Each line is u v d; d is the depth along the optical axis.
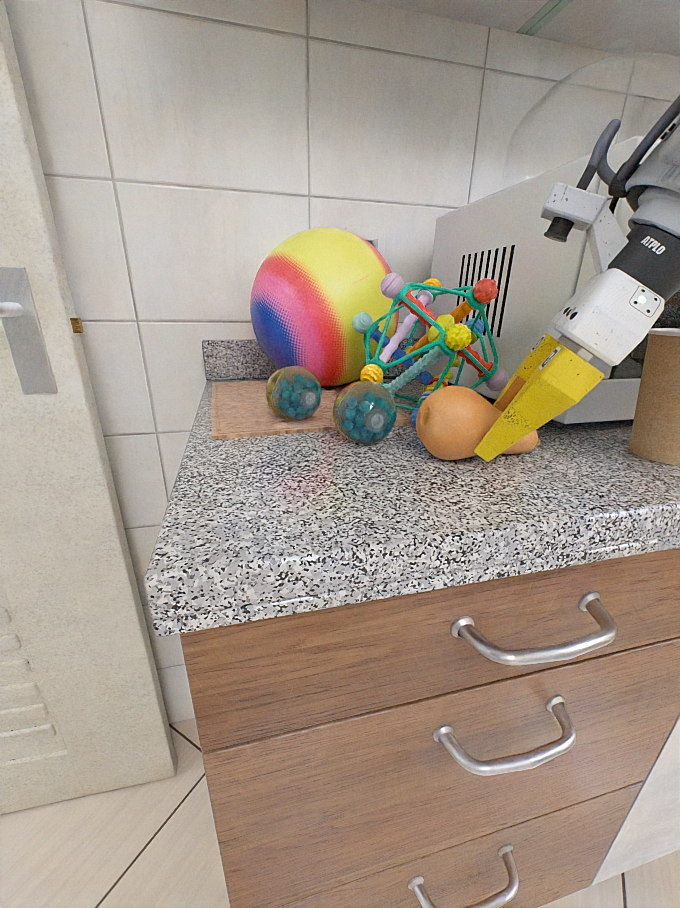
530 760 0.342
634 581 0.354
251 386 0.636
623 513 0.271
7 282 0.483
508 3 0.572
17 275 0.482
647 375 0.355
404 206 0.690
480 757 0.403
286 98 0.593
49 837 0.797
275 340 0.539
